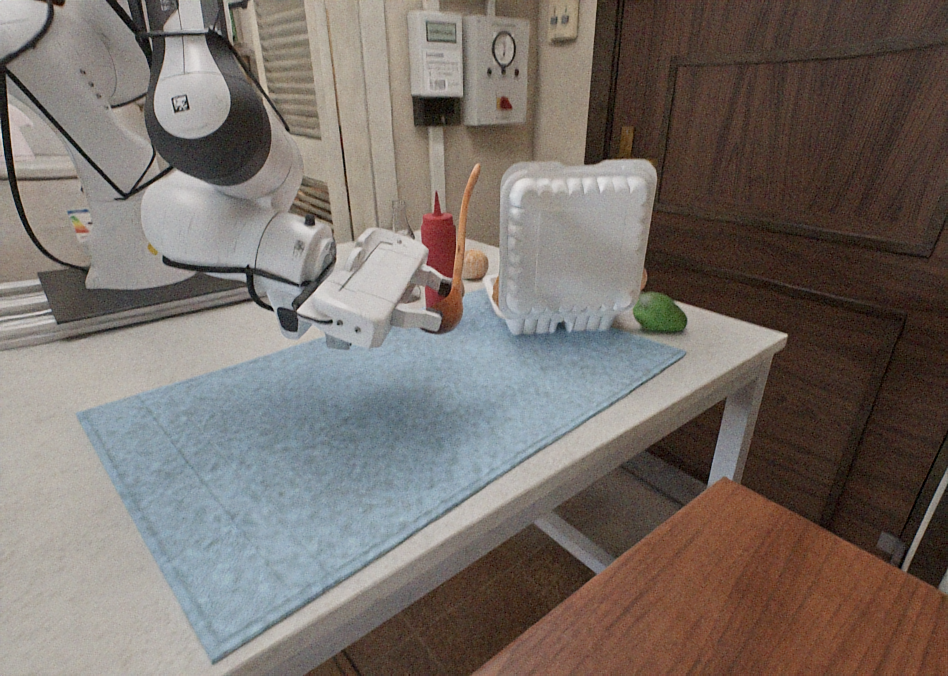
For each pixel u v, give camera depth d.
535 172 0.690
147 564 0.432
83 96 0.782
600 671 0.280
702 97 1.354
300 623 0.385
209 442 0.573
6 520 0.480
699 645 0.294
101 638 0.377
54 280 0.944
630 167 0.704
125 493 0.501
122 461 0.544
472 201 1.742
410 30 1.410
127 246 0.888
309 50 1.541
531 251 0.714
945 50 1.017
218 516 0.475
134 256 0.895
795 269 1.294
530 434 0.587
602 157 1.611
